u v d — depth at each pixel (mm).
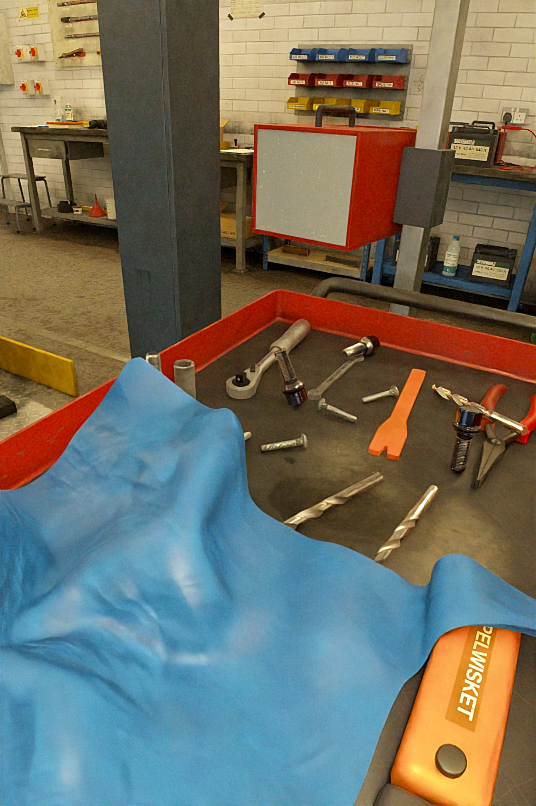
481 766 217
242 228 3563
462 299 3388
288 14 3276
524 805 227
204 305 1302
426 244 1325
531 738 255
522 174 2572
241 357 635
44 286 3320
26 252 4045
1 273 3547
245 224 3582
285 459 458
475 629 278
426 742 226
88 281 3433
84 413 458
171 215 1107
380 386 583
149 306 1260
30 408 1720
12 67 4596
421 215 1244
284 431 497
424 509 394
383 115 3274
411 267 1335
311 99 3359
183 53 979
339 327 706
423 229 1277
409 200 1247
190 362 480
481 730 230
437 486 432
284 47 3386
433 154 1169
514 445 489
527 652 298
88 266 3739
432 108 1146
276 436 489
